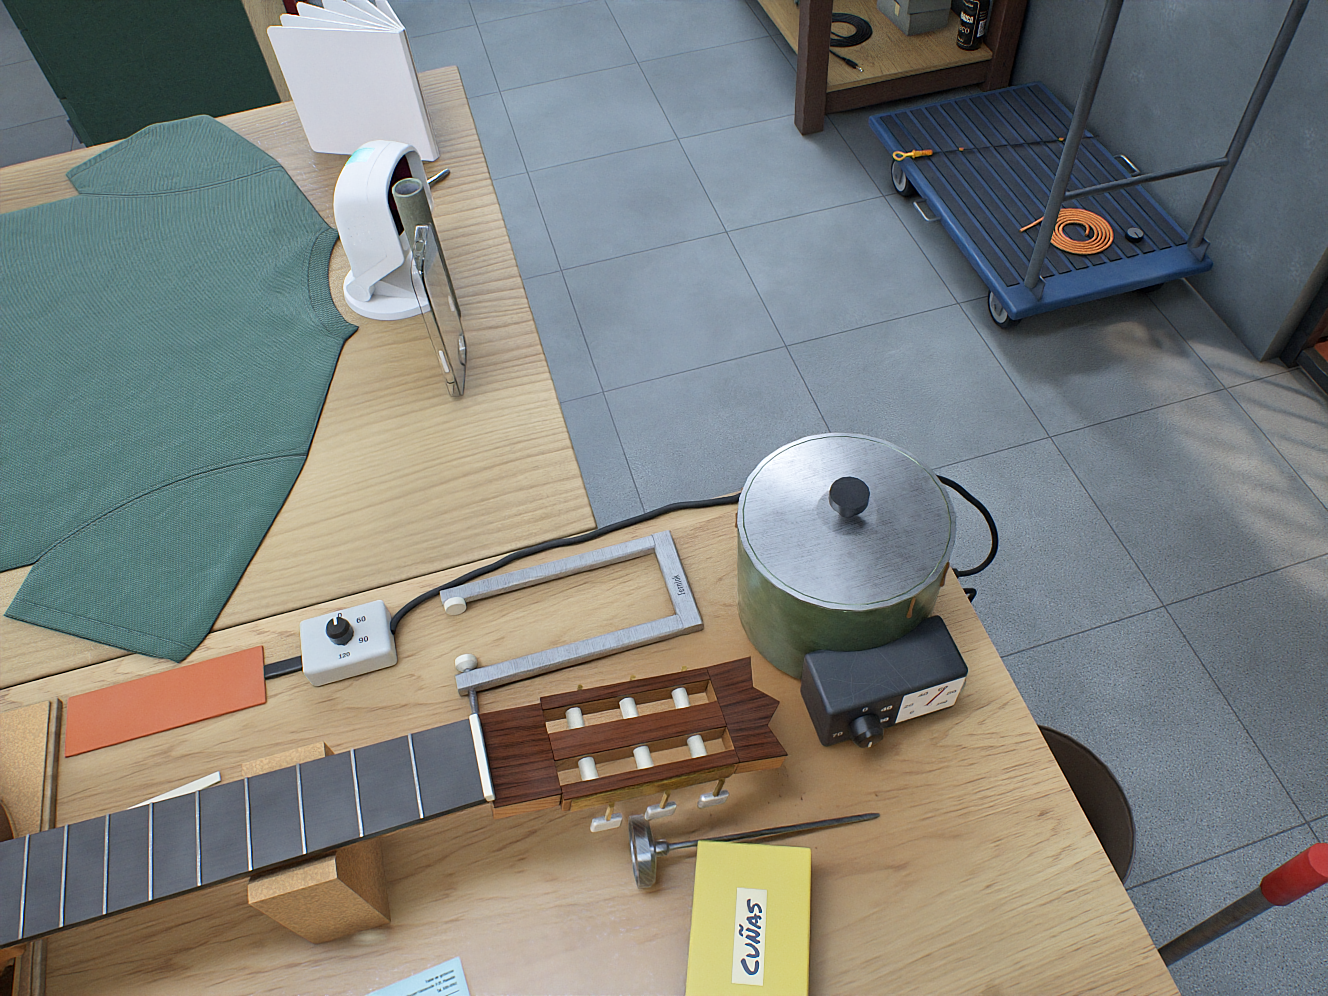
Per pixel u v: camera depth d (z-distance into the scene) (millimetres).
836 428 1951
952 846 638
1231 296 2026
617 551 774
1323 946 1350
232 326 959
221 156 1133
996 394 1982
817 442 690
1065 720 1571
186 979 612
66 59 1968
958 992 586
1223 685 1590
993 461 1883
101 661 753
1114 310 2105
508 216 2396
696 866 601
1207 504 1800
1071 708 1583
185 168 1124
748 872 596
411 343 938
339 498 833
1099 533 1775
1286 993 1318
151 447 872
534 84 2739
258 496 832
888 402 1984
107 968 617
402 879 643
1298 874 699
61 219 1081
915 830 645
